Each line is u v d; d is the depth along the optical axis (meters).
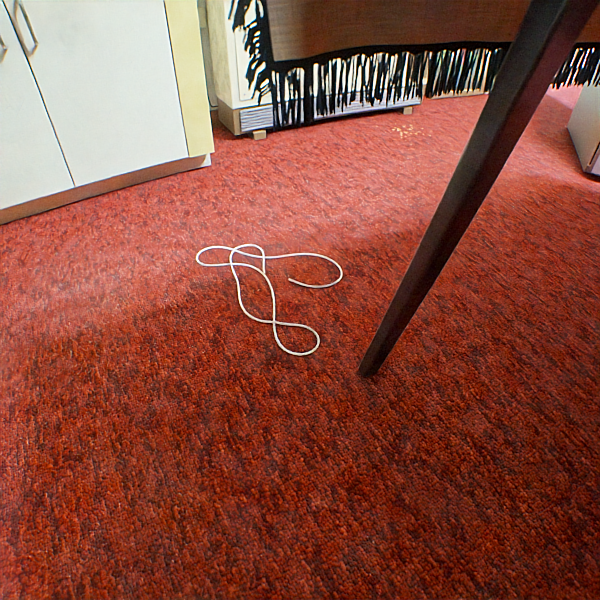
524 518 0.551
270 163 1.340
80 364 0.733
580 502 0.564
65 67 0.875
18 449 0.601
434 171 1.337
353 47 0.442
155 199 1.167
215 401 0.691
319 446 0.638
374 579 0.496
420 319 0.843
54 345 0.763
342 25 0.417
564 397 0.705
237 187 1.218
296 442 0.642
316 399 0.701
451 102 1.936
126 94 0.995
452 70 0.530
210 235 1.037
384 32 0.444
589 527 0.536
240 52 1.231
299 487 0.589
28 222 1.085
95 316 0.824
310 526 0.547
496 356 0.775
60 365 0.729
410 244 1.029
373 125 1.627
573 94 2.314
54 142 0.975
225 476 0.596
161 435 0.640
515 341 0.804
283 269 0.946
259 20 0.385
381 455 0.628
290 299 0.876
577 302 0.894
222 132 1.541
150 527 0.533
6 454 0.593
